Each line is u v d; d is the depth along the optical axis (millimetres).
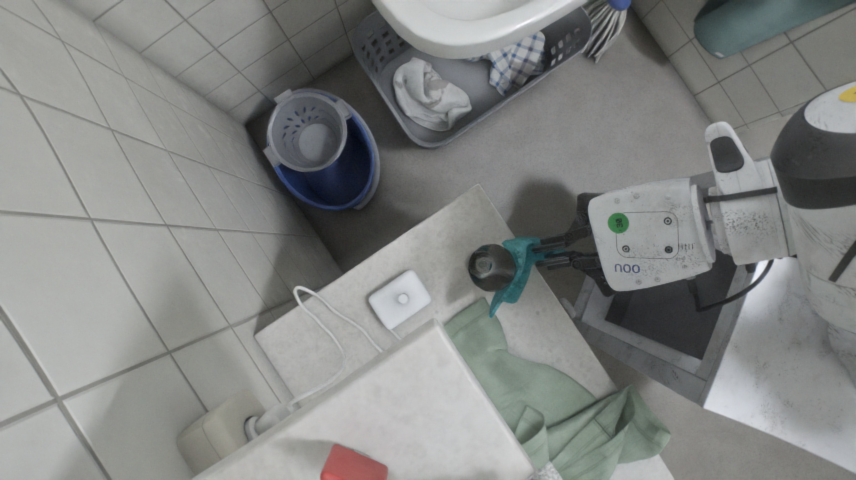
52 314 324
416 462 189
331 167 1494
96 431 299
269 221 1057
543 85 1510
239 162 1136
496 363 616
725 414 643
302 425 189
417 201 1496
